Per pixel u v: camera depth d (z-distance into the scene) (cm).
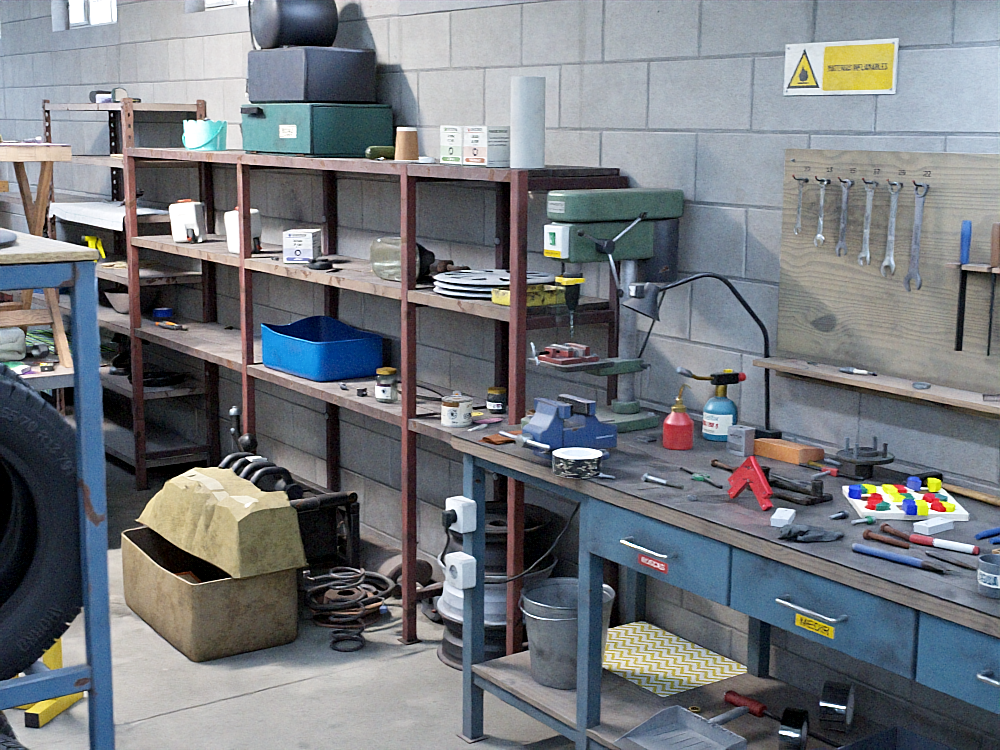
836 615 280.4
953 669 258.5
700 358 405.6
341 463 589.5
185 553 522.9
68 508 236.4
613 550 336.1
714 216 395.4
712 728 347.7
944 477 340.1
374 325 556.1
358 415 573.7
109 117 755.2
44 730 405.6
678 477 342.4
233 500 465.5
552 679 379.3
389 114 517.5
